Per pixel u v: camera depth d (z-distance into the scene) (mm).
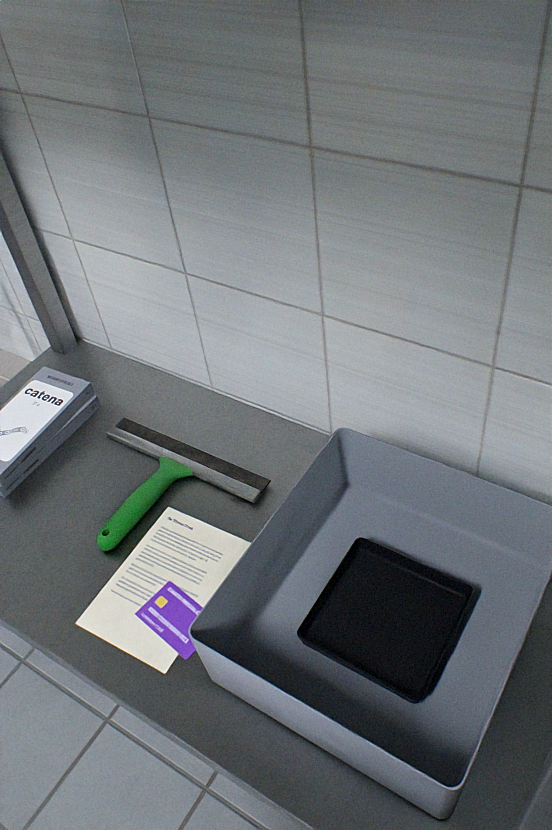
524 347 685
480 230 627
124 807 843
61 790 863
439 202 631
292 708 631
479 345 713
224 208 783
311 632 751
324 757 669
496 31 513
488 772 645
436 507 822
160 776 863
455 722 676
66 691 950
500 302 666
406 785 600
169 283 929
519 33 506
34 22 755
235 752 680
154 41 686
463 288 678
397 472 820
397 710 689
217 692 723
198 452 944
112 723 914
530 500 729
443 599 761
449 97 564
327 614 763
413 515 845
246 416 992
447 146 592
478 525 801
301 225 738
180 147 759
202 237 834
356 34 572
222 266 849
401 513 849
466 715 679
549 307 640
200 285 896
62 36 747
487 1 504
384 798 639
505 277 645
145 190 835
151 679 740
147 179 820
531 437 757
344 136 640
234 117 693
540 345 673
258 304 859
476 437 803
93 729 911
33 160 915
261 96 660
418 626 743
